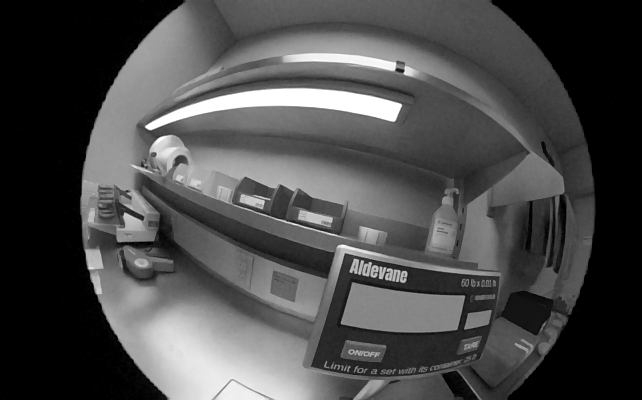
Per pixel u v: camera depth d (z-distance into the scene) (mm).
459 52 513
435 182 458
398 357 80
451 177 409
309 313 352
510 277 384
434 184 458
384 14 450
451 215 390
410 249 376
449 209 446
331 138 407
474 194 314
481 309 88
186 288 278
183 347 100
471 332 79
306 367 77
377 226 405
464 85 496
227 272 376
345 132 359
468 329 81
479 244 423
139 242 261
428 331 88
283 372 175
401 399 114
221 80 187
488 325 77
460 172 355
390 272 113
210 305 280
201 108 250
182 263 378
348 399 113
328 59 159
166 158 307
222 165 513
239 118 355
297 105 248
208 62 605
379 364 78
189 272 360
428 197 455
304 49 570
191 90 192
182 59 340
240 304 356
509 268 391
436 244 298
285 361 210
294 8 444
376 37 563
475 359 60
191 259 436
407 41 552
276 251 466
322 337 91
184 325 156
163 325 106
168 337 90
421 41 552
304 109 293
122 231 157
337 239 255
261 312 362
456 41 427
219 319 251
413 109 214
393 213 457
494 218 427
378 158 477
